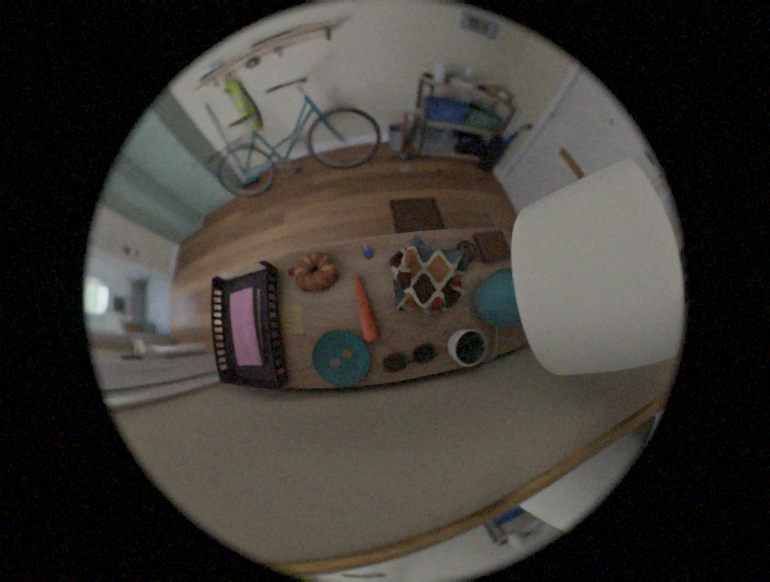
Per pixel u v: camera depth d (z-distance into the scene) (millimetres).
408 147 1526
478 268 434
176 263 1289
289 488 79
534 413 141
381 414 265
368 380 385
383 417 254
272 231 1332
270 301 372
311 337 400
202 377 784
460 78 597
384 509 66
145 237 603
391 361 374
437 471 110
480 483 74
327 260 403
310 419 250
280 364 359
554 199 113
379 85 790
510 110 749
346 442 184
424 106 996
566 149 490
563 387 154
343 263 431
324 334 380
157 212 594
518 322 288
